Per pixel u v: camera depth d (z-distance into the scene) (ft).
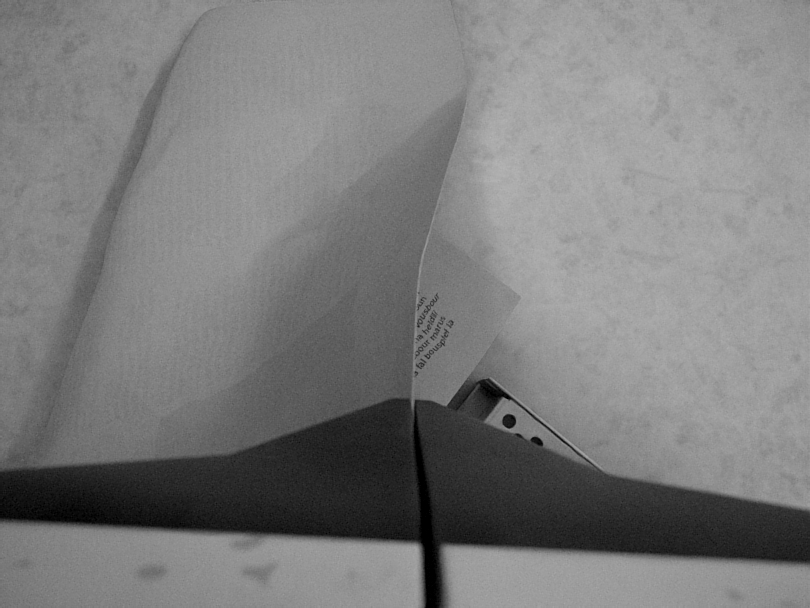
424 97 0.651
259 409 0.506
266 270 0.617
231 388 0.553
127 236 0.704
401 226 0.464
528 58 0.881
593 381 0.812
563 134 0.864
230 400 0.545
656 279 0.834
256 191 0.679
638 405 0.808
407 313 0.359
